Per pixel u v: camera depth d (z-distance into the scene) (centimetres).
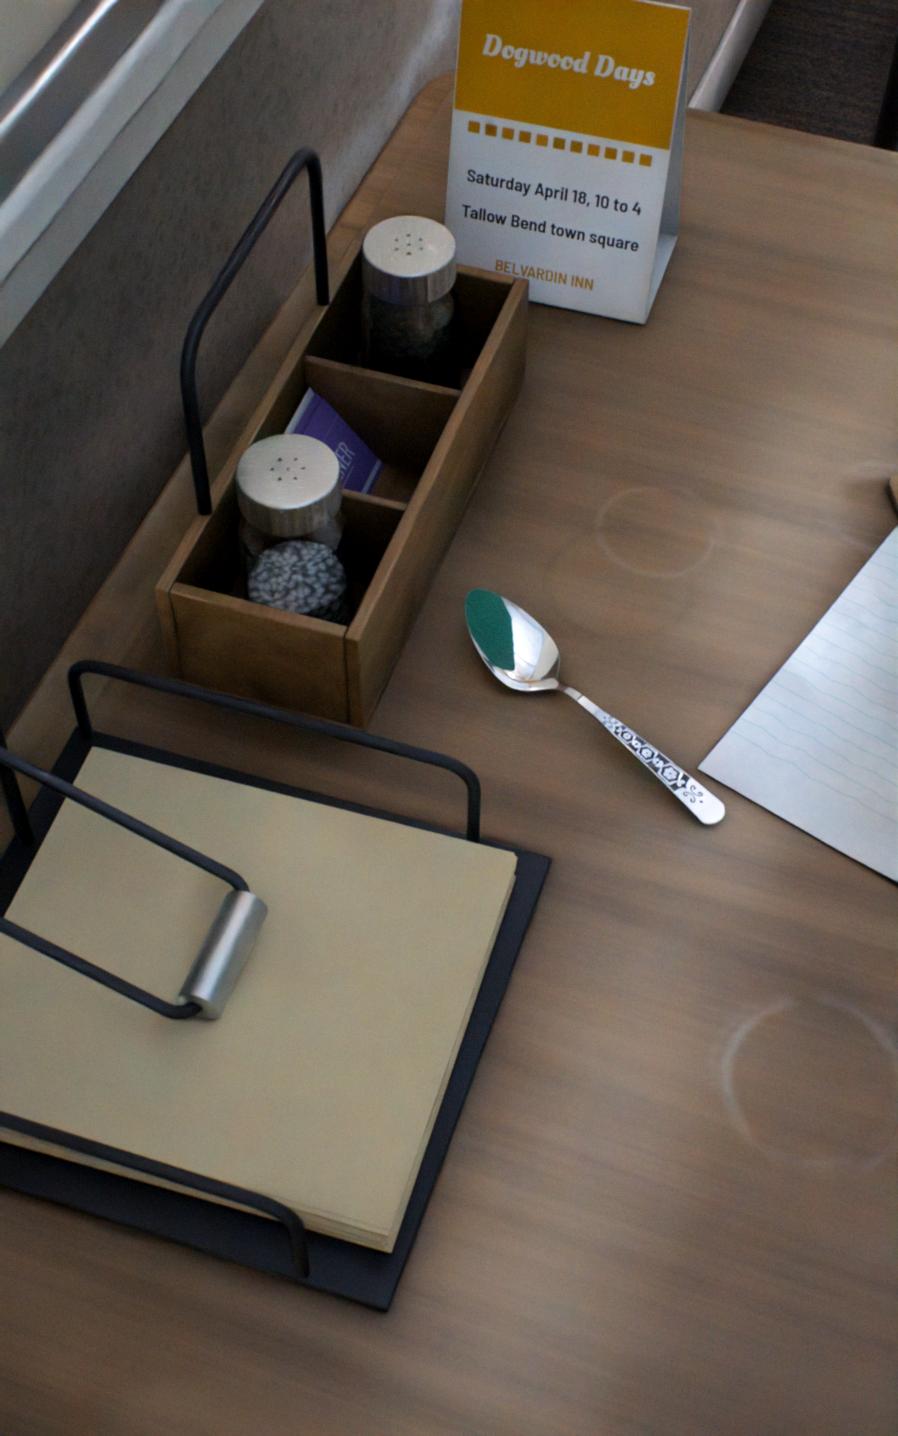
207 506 77.2
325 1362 63.3
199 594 75.1
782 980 72.0
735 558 84.6
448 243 81.8
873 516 86.1
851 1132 68.3
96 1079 66.7
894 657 80.9
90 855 72.2
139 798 73.8
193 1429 62.0
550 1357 63.4
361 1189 64.3
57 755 77.9
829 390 90.9
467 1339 63.8
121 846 72.5
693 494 86.8
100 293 89.9
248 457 74.2
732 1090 69.2
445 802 76.7
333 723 78.3
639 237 90.8
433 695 79.9
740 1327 64.1
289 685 77.3
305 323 84.5
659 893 74.2
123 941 70.0
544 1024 70.8
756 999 71.5
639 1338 63.8
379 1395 62.7
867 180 100.4
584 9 85.2
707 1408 62.5
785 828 76.0
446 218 93.0
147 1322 64.0
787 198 99.5
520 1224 66.2
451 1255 65.5
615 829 76.0
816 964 72.4
